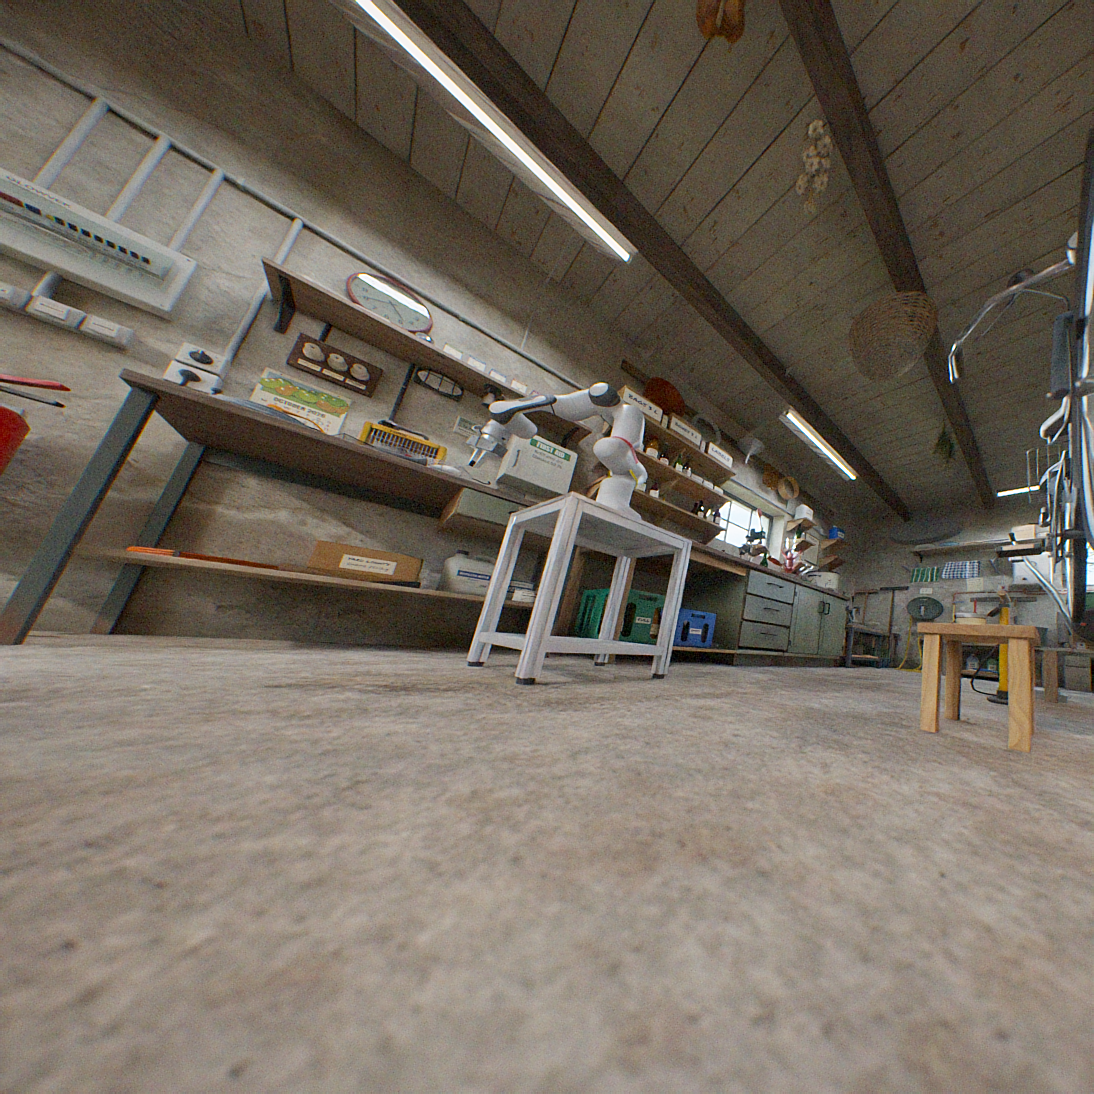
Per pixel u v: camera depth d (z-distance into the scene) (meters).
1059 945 0.188
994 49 1.090
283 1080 0.107
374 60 1.226
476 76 1.153
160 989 0.128
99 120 1.004
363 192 1.404
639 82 1.220
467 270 1.654
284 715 0.442
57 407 0.961
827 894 0.210
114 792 0.246
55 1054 0.108
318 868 0.193
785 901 0.201
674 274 1.726
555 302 1.951
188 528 1.104
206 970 0.136
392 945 0.153
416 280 1.518
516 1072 0.114
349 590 1.355
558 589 0.872
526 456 1.701
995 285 1.767
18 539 0.921
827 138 1.156
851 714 0.822
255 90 1.215
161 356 1.076
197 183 1.127
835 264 1.739
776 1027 0.135
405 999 0.132
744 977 0.154
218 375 1.130
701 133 1.330
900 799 0.360
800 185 1.165
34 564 0.735
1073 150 1.285
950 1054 0.131
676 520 2.479
